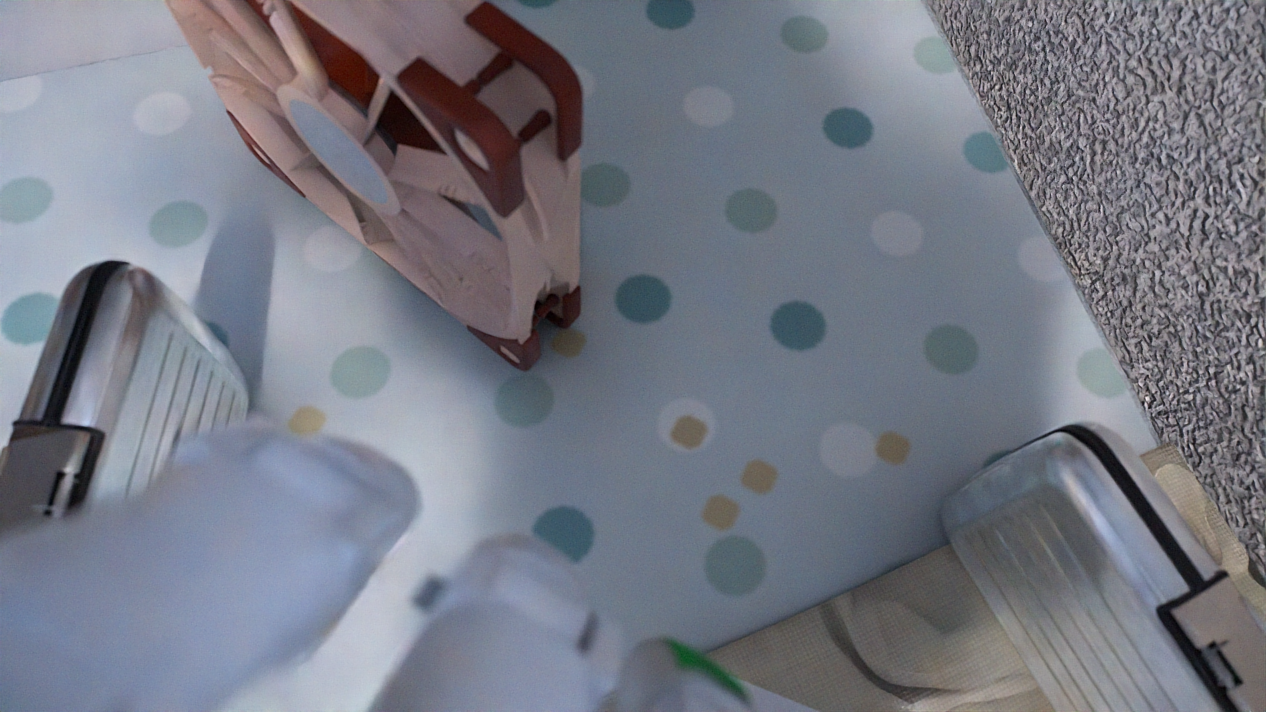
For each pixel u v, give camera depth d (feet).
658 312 0.934
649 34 1.068
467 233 0.731
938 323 0.951
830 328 0.940
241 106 0.877
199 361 0.736
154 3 1.100
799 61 1.068
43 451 0.589
